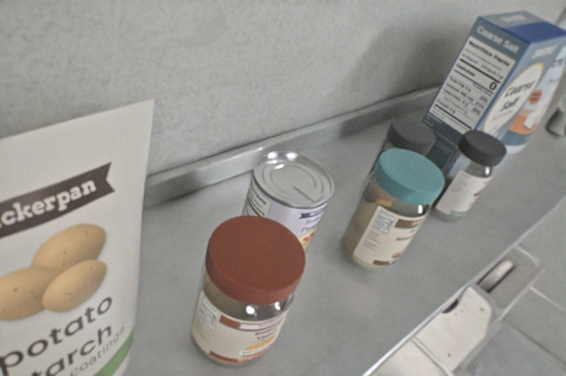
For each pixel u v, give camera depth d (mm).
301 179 405
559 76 672
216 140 484
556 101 1882
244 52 432
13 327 228
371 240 435
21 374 245
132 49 351
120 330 299
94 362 286
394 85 679
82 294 250
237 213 479
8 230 205
